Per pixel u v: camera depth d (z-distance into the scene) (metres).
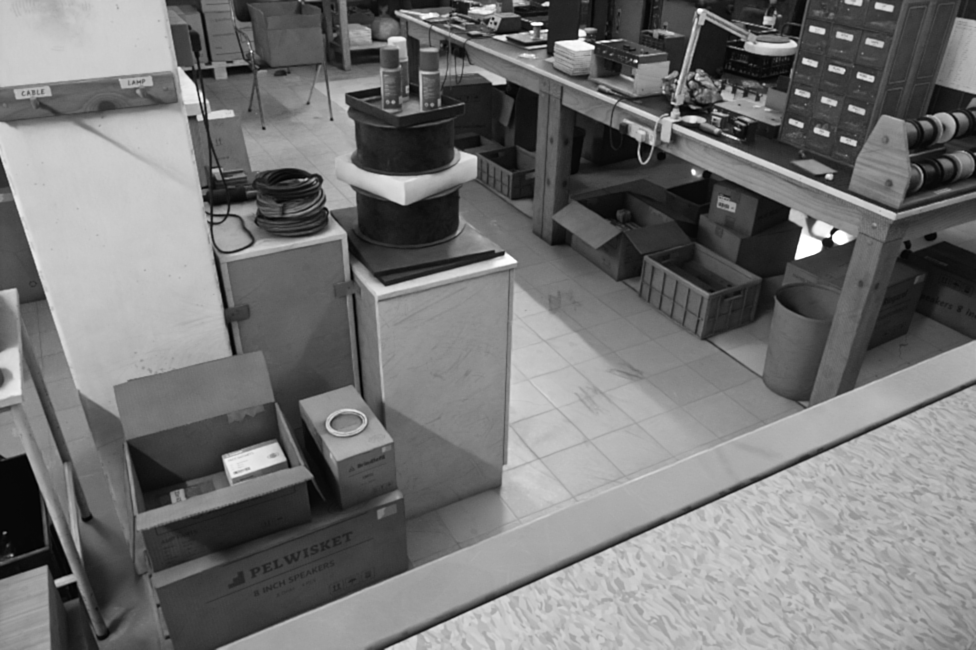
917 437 0.415
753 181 2.619
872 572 0.335
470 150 4.667
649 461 2.508
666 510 0.364
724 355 3.055
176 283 1.745
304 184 1.840
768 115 2.783
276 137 5.312
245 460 1.805
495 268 1.980
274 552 1.694
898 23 2.215
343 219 2.148
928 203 2.214
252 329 1.918
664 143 2.969
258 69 5.292
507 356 2.156
